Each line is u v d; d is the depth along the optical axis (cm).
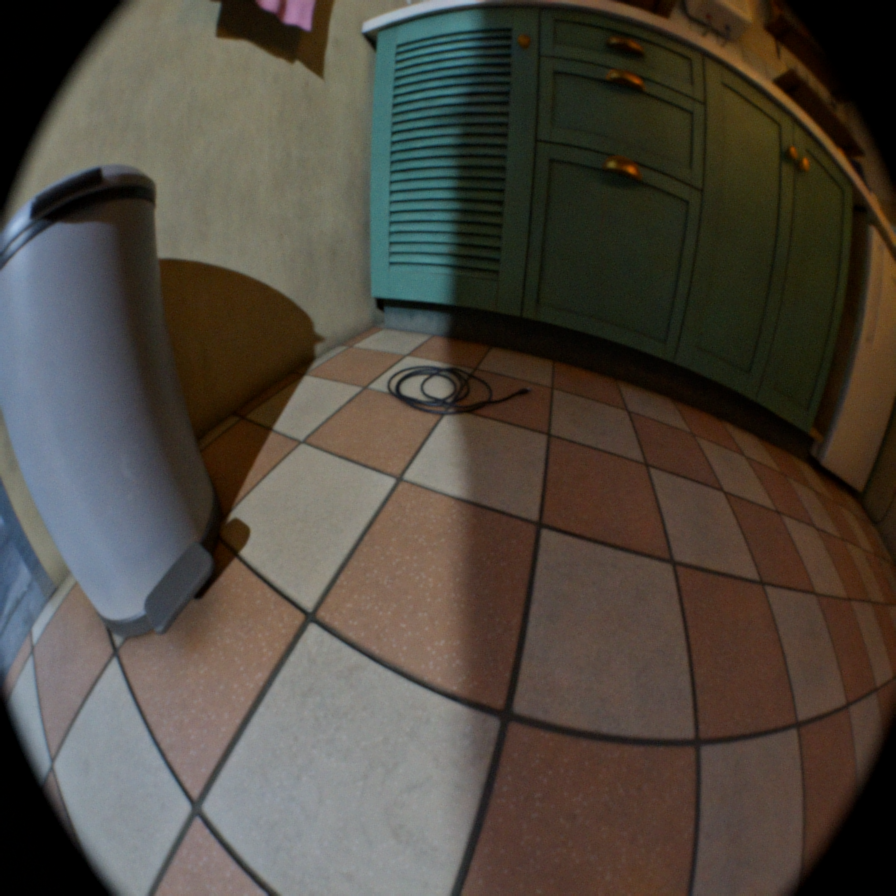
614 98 39.8
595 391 68.4
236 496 34.6
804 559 26.0
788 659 15.7
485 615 26.3
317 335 73.2
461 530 34.2
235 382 50.9
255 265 48.1
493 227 66.5
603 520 36.0
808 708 9.6
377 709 19.3
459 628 25.2
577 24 32.0
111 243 9.1
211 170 30.0
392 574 29.1
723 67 19.1
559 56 38.5
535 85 44.7
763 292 42.3
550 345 81.5
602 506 38.0
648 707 18.3
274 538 30.5
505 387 65.0
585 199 55.2
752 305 45.6
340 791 14.0
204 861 5.6
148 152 16.5
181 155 22.8
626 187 49.7
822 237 22.5
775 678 15.0
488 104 51.4
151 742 10.1
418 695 20.5
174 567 19.9
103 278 9.3
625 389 72.2
